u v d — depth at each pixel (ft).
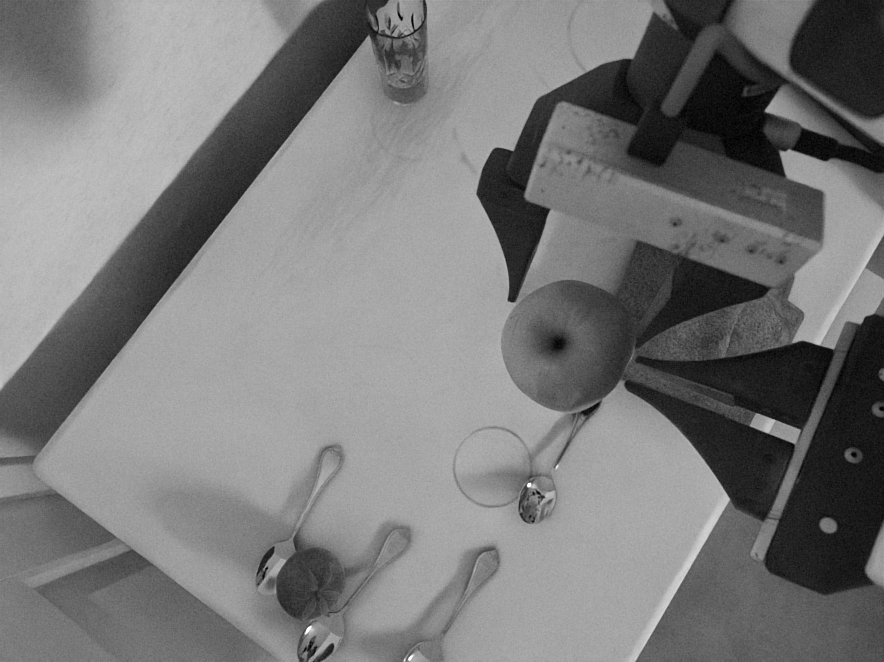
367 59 2.029
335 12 2.303
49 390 2.138
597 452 1.815
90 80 1.530
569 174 0.605
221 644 2.381
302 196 1.944
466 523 1.777
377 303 1.887
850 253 1.930
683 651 4.317
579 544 1.770
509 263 0.969
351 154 1.970
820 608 4.375
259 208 1.936
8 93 1.362
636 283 1.816
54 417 2.262
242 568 1.749
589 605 1.741
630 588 1.750
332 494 1.787
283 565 1.647
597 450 1.816
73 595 2.084
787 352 0.845
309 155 1.968
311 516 1.776
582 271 1.911
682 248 0.638
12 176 1.497
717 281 0.851
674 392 1.721
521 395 1.842
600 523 1.780
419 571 1.753
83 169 1.680
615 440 1.822
